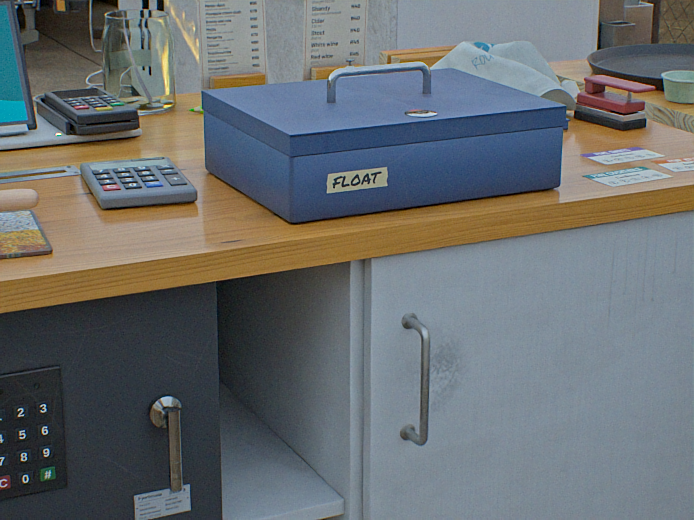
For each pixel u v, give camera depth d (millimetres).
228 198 1569
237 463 1674
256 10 2094
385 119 1509
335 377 1571
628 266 1638
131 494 1476
